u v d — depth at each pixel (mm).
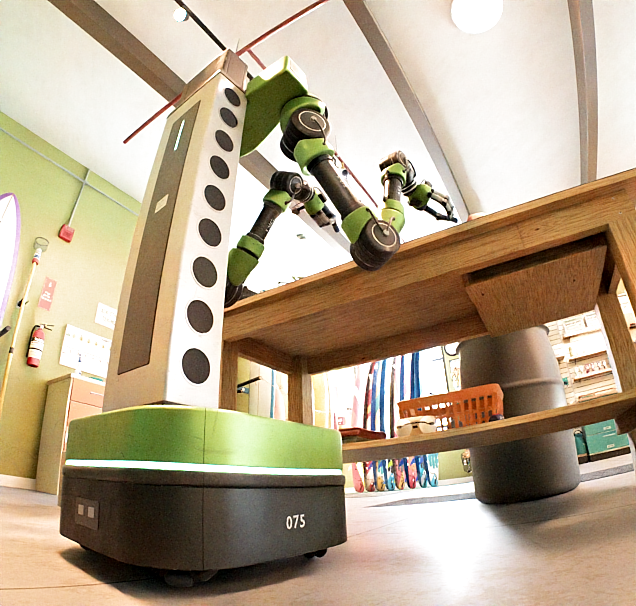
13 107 2794
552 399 1431
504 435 1077
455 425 1188
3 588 307
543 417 810
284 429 620
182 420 503
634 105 3051
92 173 3695
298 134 985
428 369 6196
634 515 580
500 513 1096
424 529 992
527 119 3368
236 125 956
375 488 6093
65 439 2383
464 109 3307
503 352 1551
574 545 493
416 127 3260
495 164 3950
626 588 269
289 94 1024
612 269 1107
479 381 1587
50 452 2439
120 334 749
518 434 1114
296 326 1600
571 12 2279
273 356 1793
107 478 496
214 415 523
